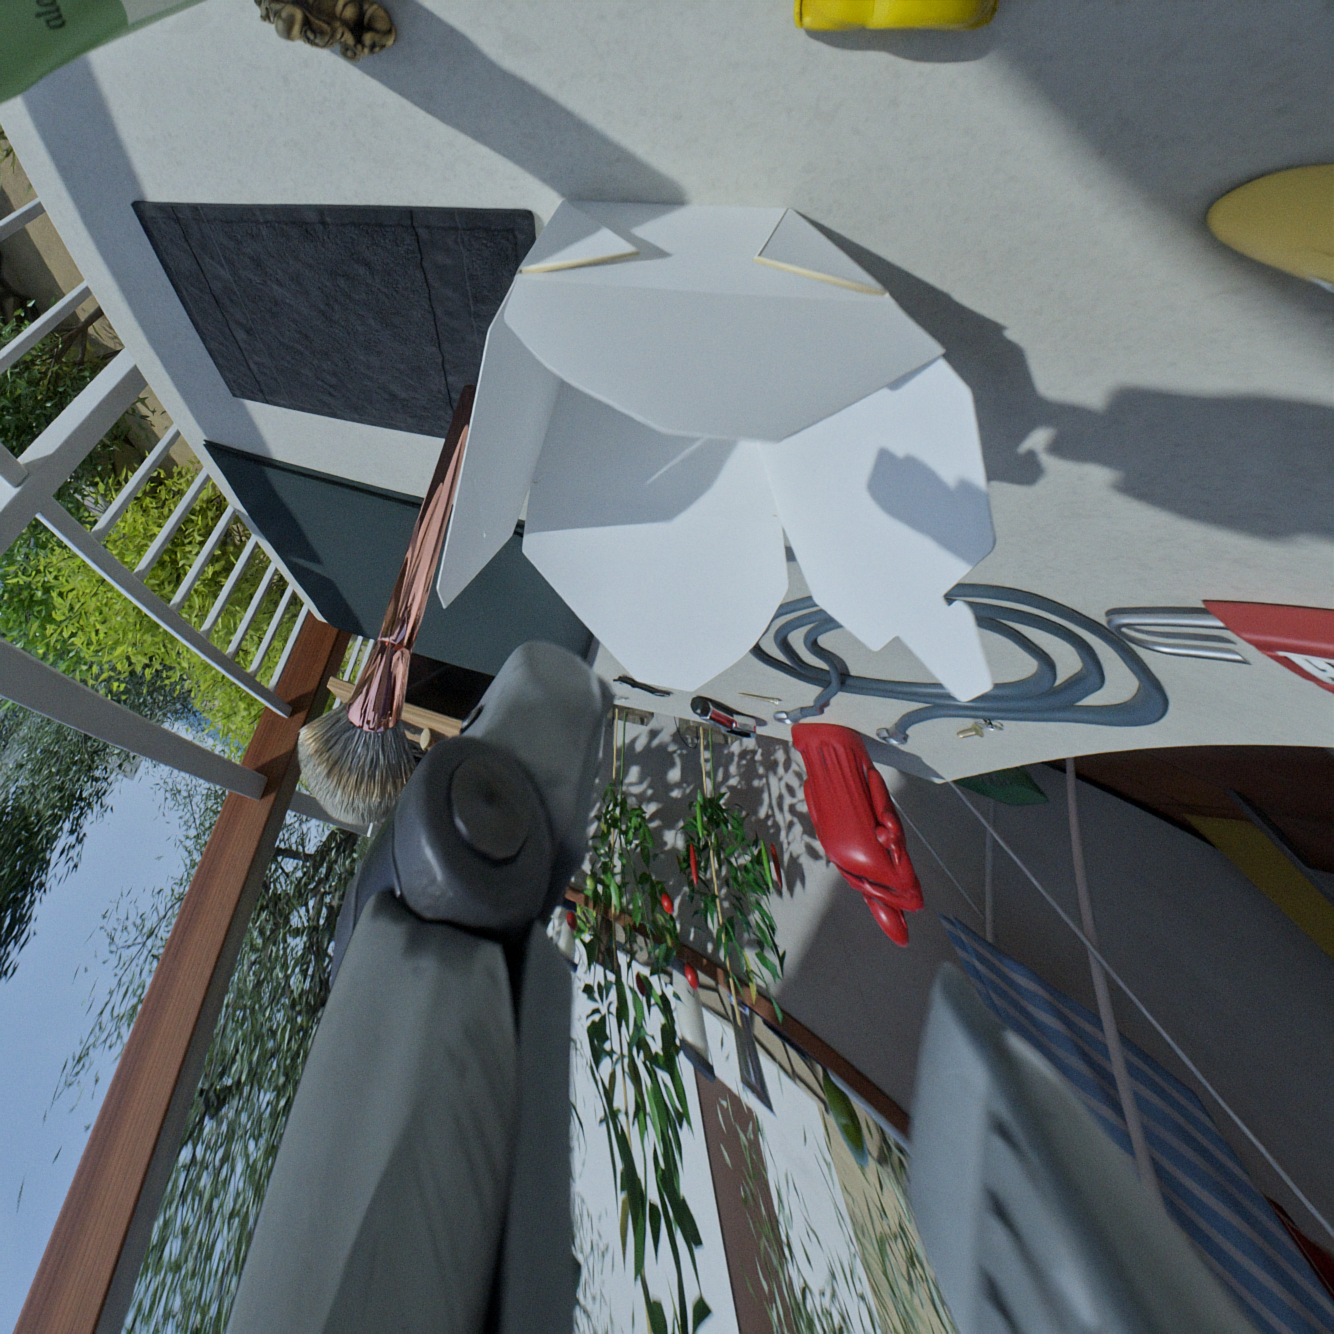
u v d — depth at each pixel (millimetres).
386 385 311
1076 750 344
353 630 648
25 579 1932
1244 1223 1149
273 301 300
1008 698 329
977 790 1645
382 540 440
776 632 359
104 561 527
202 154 260
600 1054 1342
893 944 1513
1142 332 167
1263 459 180
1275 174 129
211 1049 2786
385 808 135
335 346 305
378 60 205
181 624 638
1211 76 125
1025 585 261
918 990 1465
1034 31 134
